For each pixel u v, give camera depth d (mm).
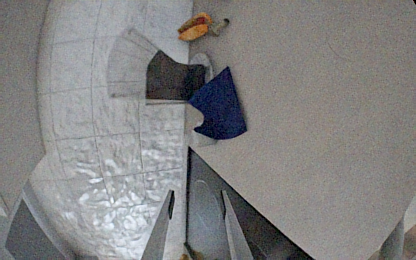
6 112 141
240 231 108
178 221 703
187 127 540
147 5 367
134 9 354
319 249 143
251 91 268
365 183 102
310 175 176
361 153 111
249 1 225
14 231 135
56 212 405
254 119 269
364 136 107
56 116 347
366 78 95
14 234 127
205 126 370
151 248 89
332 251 122
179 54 472
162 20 407
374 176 92
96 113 413
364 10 63
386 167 78
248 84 272
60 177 396
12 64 134
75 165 418
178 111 535
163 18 405
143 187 563
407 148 53
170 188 619
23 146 216
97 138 436
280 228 218
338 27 108
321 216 153
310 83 167
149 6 370
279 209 223
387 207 67
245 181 300
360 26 80
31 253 163
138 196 565
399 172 60
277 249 233
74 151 406
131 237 612
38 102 298
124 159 499
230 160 341
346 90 123
